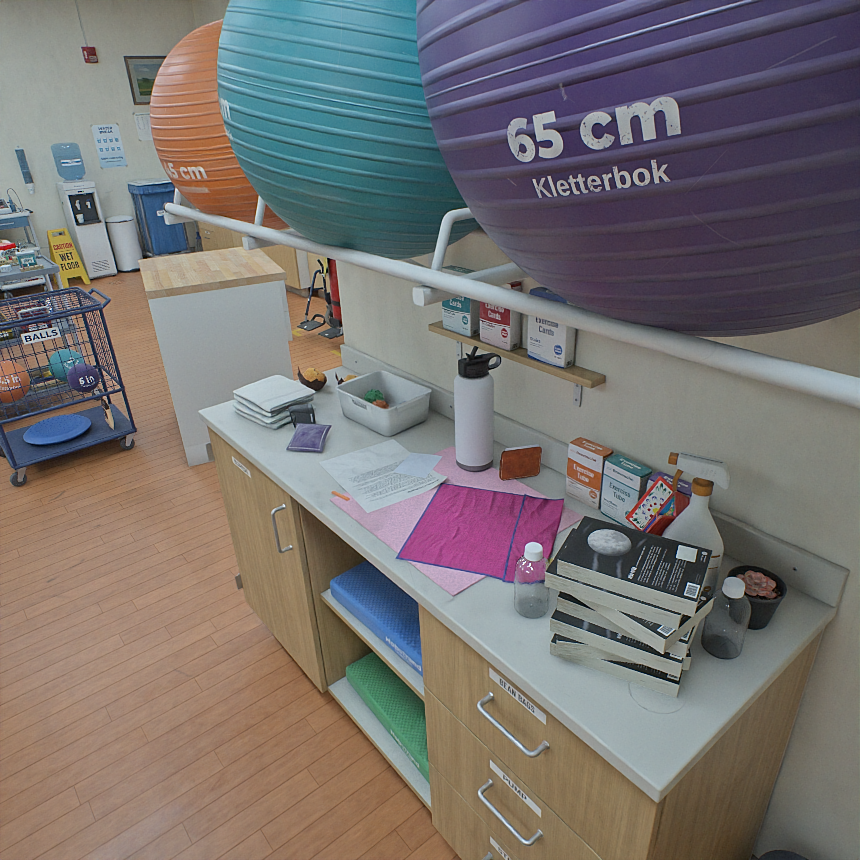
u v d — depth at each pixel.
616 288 0.619
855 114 0.432
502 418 1.673
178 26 7.219
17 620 2.447
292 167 0.985
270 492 1.738
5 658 2.280
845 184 0.465
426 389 1.824
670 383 1.270
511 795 1.220
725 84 0.438
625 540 1.017
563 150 0.522
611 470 1.346
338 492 1.534
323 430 1.746
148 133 7.389
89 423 3.574
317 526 1.719
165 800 1.789
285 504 1.676
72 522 3.010
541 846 1.192
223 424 1.884
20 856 1.672
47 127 6.789
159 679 2.166
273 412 1.825
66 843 1.696
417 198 1.002
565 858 1.138
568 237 0.588
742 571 1.130
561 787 1.073
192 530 2.912
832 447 1.069
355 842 1.666
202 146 1.363
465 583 1.227
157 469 3.413
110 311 6.085
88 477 3.370
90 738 1.975
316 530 1.722
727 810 1.170
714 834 1.170
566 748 1.025
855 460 1.047
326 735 1.949
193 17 7.280
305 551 1.731
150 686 2.142
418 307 1.833
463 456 1.568
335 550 1.789
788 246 0.512
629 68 0.458
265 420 1.826
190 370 3.221
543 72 0.497
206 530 2.908
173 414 4.008
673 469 1.330
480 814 1.355
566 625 1.018
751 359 0.610
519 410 1.640
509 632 1.117
